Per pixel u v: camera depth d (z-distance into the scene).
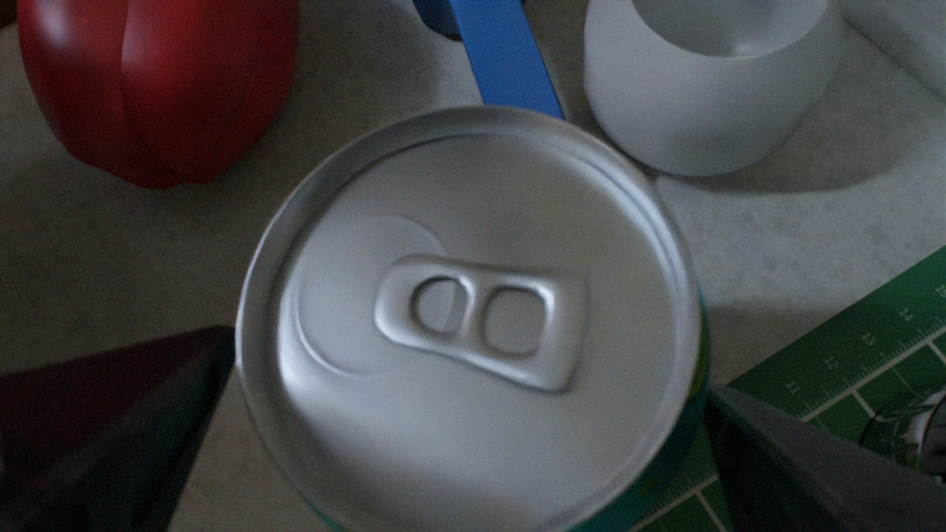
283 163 0.230
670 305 0.087
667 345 0.085
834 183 0.205
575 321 0.085
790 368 0.187
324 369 0.090
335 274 0.094
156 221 0.228
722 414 0.095
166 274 0.221
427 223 0.095
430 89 0.232
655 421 0.082
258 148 0.233
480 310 0.088
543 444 0.083
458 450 0.084
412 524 0.082
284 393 0.090
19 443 0.056
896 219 0.199
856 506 0.067
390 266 0.094
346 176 0.100
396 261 0.093
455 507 0.081
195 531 0.194
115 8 0.175
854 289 0.194
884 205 0.201
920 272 0.191
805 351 0.188
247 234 0.223
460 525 0.081
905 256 0.195
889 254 0.196
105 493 0.060
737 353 0.192
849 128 0.210
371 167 0.100
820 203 0.203
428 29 0.241
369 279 0.093
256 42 0.197
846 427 0.180
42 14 0.173
